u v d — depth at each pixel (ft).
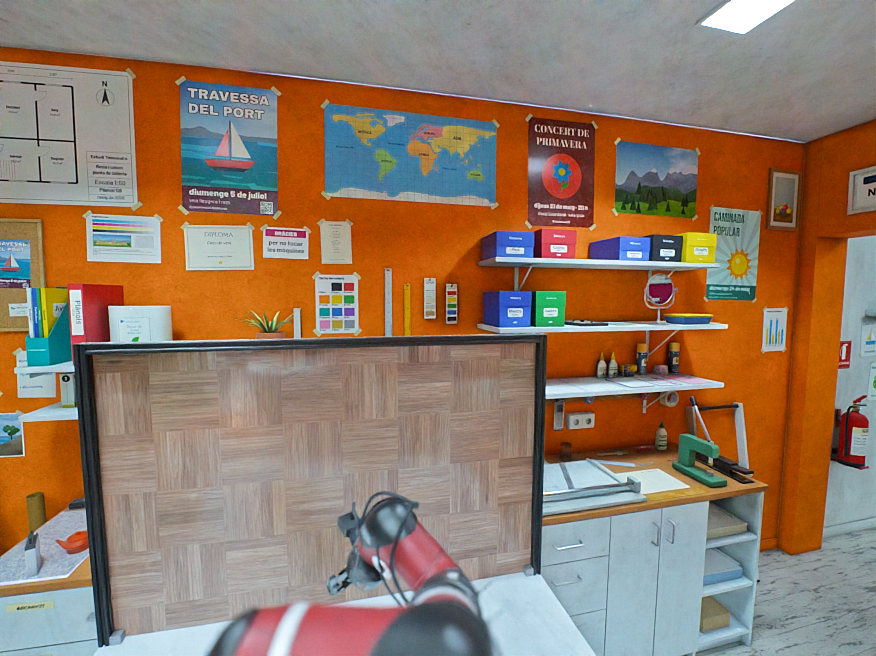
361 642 0.916
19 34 4.815
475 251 6.731
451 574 1.699
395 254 6.425
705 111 6.916
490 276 6.826
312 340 3.796
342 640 0.920
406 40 5.052
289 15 4.583
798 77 5.776
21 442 5.416
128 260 5.559
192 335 5.827
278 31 4.864
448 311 6.634
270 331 5.503
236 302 5.932
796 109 6.771
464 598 1.354
